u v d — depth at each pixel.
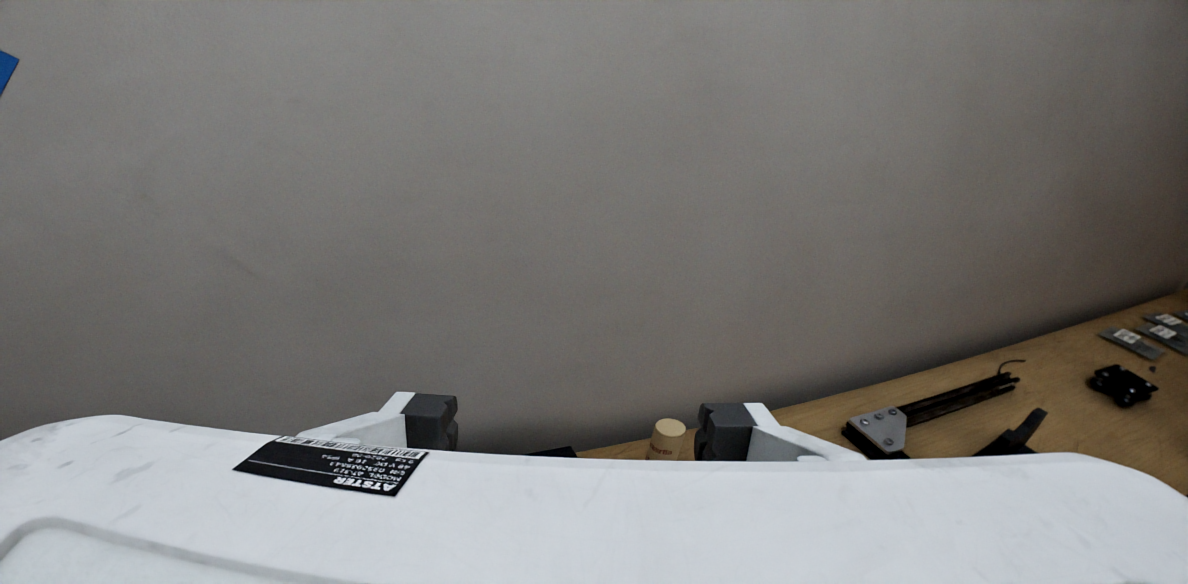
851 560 0.056
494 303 0.427
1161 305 0.666
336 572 0.061
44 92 0.286
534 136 0.363
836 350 0.543
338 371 0.433
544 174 0.379
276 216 0.359
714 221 0.425
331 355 0.424
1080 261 0.585
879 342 0.555
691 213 0.417
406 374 0.447
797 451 0.101
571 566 0.061
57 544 0.066
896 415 0.478
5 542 0.062
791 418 0.525
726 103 0.373
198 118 0.316
